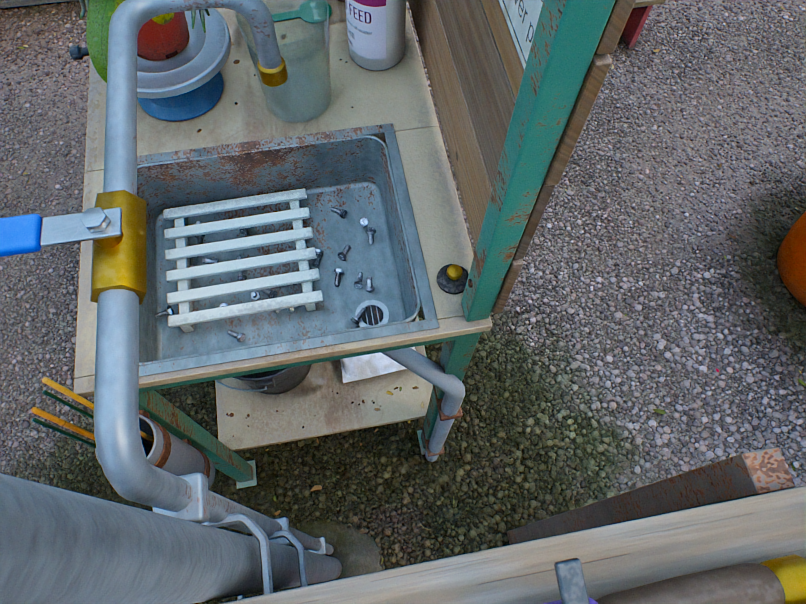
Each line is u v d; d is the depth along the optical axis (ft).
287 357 2.278
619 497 2.302
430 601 1.288
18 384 4.909
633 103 6.342
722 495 1.616
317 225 2.896
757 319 5.287
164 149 2.686
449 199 2.602
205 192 2.858
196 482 1.233
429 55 2.711
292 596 1.287
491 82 1.847
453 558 1.326
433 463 4.694
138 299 1.086
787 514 1.380
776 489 1.468
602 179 5.915
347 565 4.348
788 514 1.380
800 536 1.360
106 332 1.013
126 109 1.234
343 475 4.637
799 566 1.249
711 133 6.183
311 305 2.648
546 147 1.397
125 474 0.963
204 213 2.812
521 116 1.344
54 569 0.603
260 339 2.639
